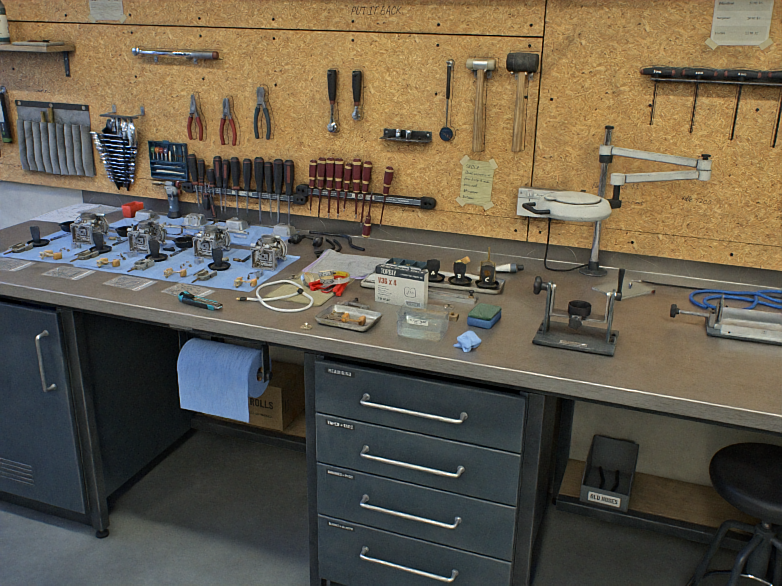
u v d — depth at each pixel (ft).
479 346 6.258
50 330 7.610
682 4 7.130
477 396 6.178
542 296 7.363
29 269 7.845
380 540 7.006
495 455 6.296
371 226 9.031
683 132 7.479
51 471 8.288
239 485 9.450
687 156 7.536
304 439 9.353
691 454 8.631
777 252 7.532
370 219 8.852
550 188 8.104
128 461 8.908
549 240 8.288
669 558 8.327
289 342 6.509
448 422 6.351
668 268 7.997
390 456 6.666
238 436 9.578
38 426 8.128
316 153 8.918
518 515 6.497
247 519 8.832
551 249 8.366
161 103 9.429
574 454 9.138
